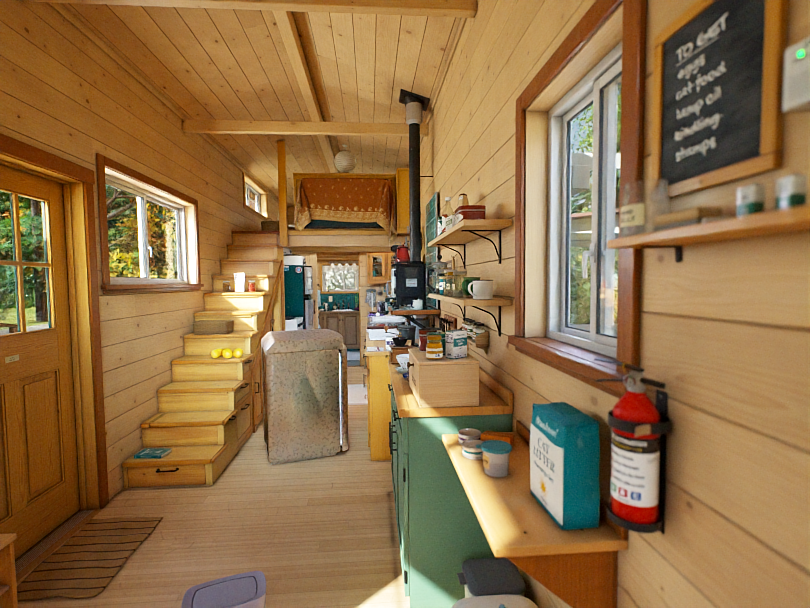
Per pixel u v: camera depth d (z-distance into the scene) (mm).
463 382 1758
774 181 621
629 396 853
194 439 3237
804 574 585
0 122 2011
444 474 1774
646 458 825
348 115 4674
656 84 849
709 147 727
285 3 2186
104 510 2680
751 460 665
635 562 963
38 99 2246
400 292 3742
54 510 2459
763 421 643
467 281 1932
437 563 1793
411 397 1910
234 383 3631
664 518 865
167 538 2378
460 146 2725
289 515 2601
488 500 1172
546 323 1637
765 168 619
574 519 1027
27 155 2141
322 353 3393
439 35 2800
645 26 897
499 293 1947
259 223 6737
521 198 1609
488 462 1315
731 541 704
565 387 1299
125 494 2882
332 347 3434
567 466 1017
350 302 9148
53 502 2452
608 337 1237
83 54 2608
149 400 3324
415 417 1751
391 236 5516
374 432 3369
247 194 6511
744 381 675
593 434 1024
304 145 5752
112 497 2839
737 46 669
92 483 2680
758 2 633
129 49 2927
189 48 3110
